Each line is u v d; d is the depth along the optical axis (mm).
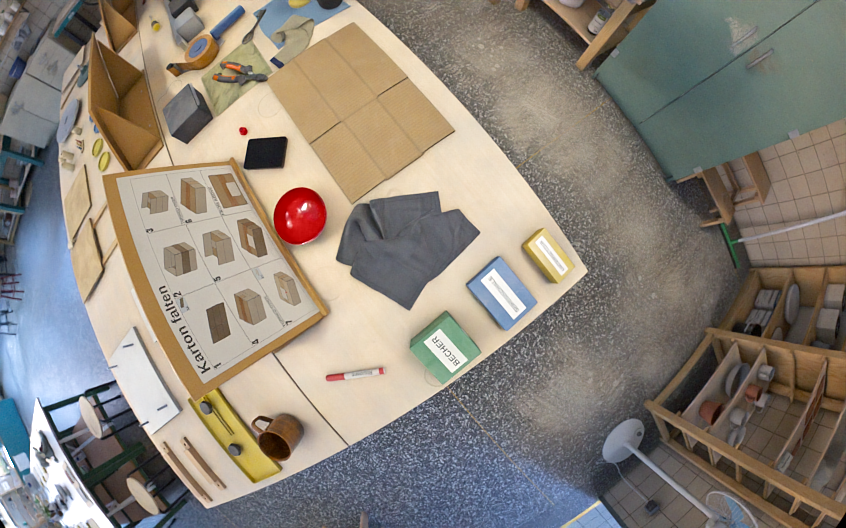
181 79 675
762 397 780
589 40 1334
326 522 1346
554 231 647
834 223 539
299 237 627
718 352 1314
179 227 457
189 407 619
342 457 1380
